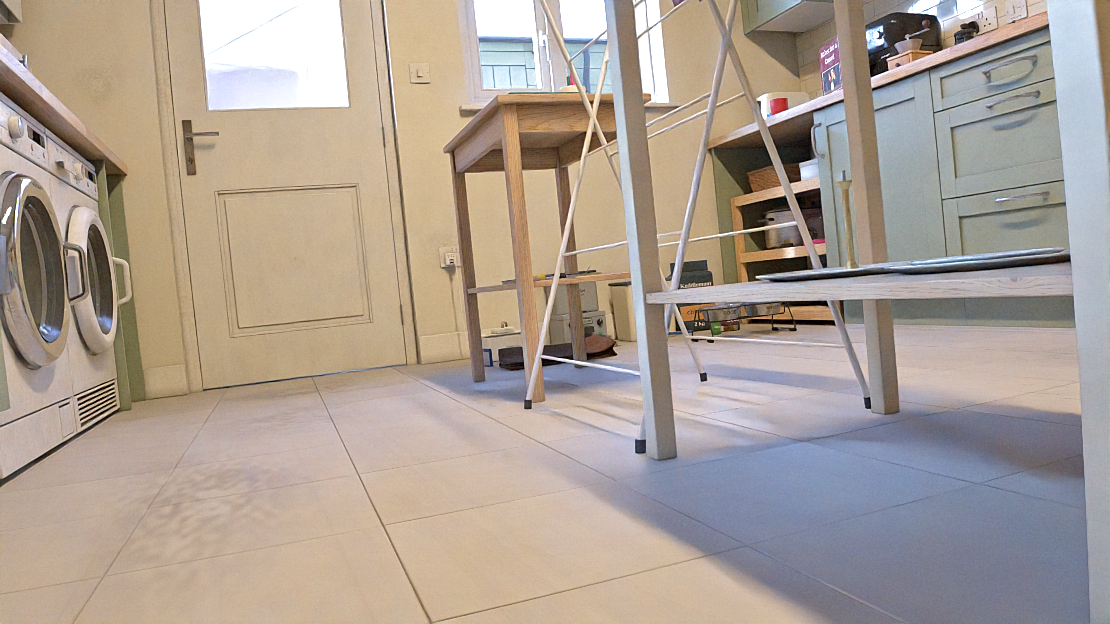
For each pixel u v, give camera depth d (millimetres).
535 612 677
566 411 1730
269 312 3136
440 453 1406
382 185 3291
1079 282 522
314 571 836
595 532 879
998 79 2243
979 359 1857
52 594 824
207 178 3050
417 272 3283
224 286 3076
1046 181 2127
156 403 2746
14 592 838
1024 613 571
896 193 2679
